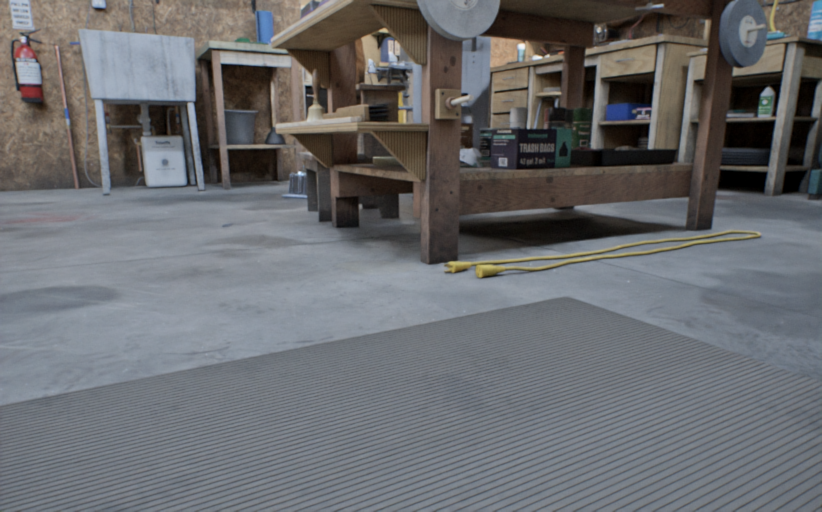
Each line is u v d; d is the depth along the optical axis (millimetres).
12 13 3034
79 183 3357
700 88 3188
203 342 811
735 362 728
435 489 465
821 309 961
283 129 1644
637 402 617
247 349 783
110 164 3415
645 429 561
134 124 3432
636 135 3884
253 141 3798
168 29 3411
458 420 579
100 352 773
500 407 607
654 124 3242
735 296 1041
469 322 889
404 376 685
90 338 828
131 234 1736
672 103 3248
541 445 532
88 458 510
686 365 719
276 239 1645
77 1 3163
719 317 920
